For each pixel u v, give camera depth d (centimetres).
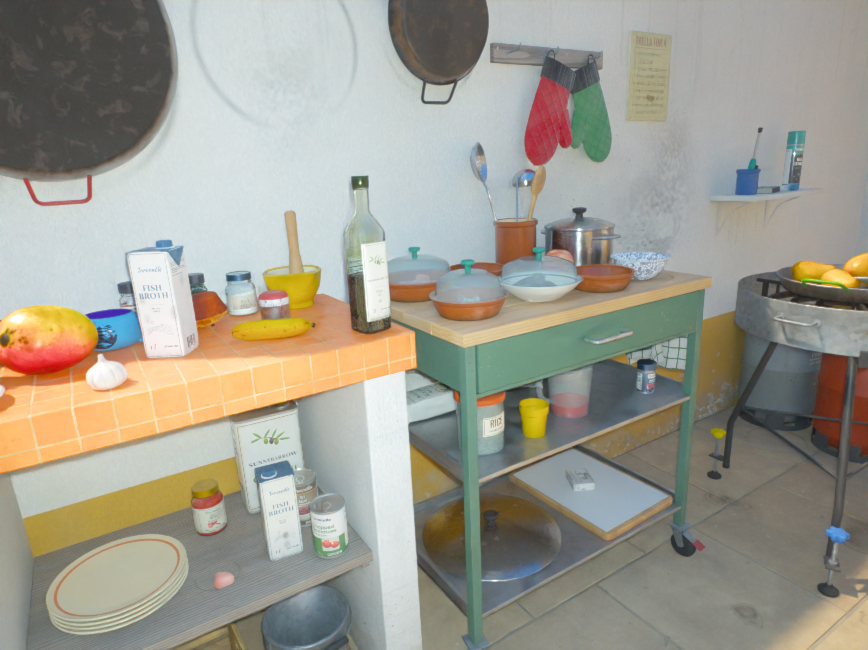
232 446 142.0
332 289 147.7
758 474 211.2
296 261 131.0
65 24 100.4
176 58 114.5
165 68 110.3
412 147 151.5
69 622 98.7
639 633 143.2
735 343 259.5
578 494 169.9
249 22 124.2
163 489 135.1
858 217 299.2
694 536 178.7
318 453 140.3
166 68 110.4
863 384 208.0
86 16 101.7
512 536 150.1
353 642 144.7
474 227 167.8
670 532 181.1
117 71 106.3
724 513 189.4
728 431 201.8
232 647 137.8
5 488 110.1
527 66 166.0
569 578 163.3
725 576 161.2
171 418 86.9
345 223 145.8
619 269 144.8
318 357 97.9
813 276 166.0
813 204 271.2
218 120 124.9
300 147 135.7
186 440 135.6
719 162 224.9
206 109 123.2
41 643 99.6
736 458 223.0
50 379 91.0
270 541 116.4
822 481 204.8
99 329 101.6
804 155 257.8
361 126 142.7
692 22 199.8
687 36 199.9
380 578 119.1
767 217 251.0
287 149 134.2
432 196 158.0
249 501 133.9
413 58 139.8
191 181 124.5
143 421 84.8
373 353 103.6
